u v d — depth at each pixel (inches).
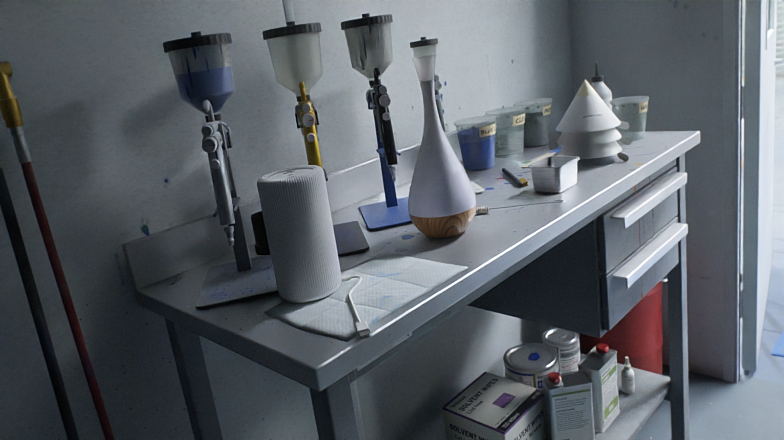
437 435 69.03
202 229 44.54
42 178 37.85
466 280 34.95
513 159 62.82
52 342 38.98
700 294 80.92
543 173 48.22
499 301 60.08
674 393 69.07
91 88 39.52
